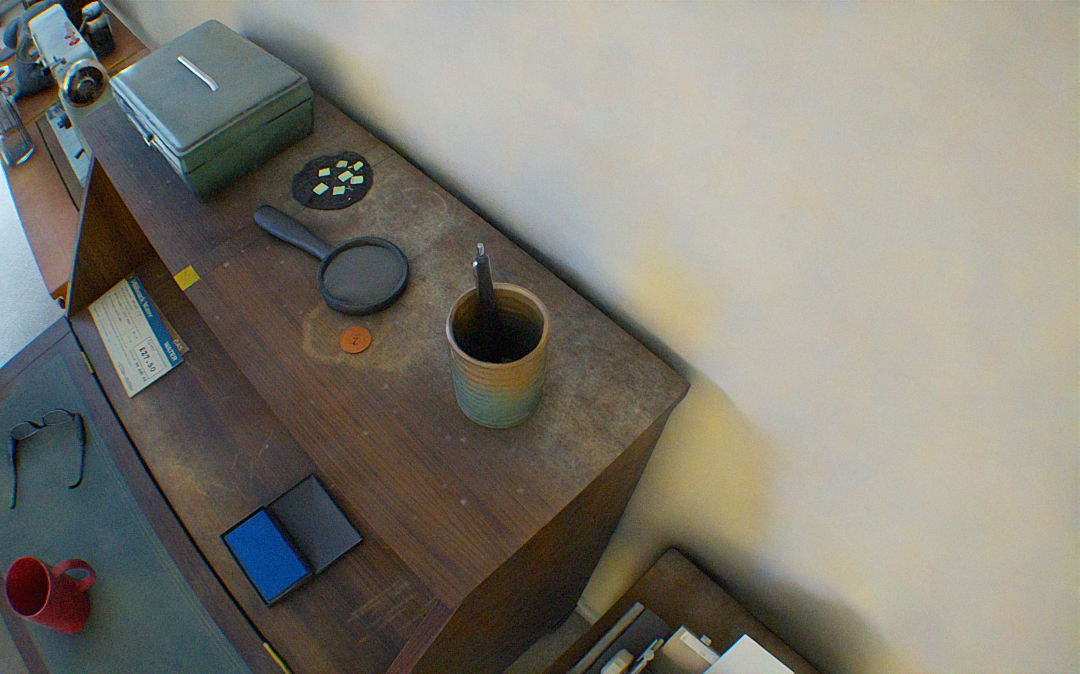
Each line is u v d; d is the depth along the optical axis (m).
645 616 0.691
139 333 0.913
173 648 0.672
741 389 0.549
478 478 0.516
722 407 0.586
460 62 0.562
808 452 0.527
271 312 0.596
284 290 0.610
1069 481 0.322
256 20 0.832
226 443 0.828
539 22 0.460
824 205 0.377
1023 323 0.305
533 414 0.548
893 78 0.291
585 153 0.518
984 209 0.291
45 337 0.907
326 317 0.595
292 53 0.808
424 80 0.622
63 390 0.856
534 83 0.509
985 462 0.378
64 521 0.745
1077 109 0.216
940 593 0.484
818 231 0.393
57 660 0.637
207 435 0.833
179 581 0.720
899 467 0.450
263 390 0.552
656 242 0.521
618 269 0.581
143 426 0.834
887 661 0.610
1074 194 0.241
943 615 0.495
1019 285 0.296
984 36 0.236
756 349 0.505
